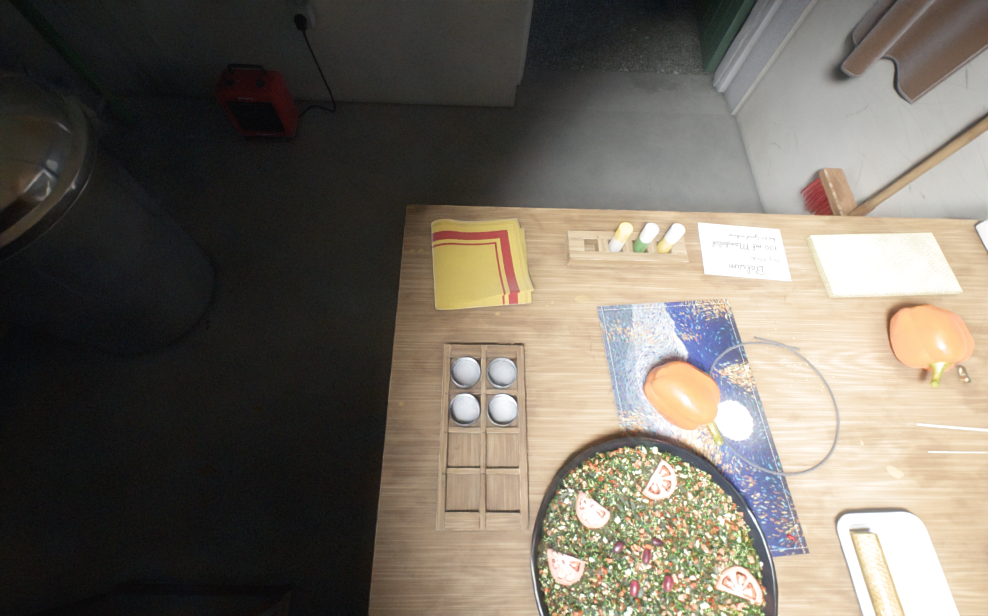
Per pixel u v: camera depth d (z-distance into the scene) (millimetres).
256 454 1327
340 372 1436
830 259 677
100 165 1022
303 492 1290
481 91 1859
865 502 548
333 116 1875
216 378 1413
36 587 1174
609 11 2224
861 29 1233
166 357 1434
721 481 516
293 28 1608
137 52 1700
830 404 597
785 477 554
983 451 579
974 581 518
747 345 626
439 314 627
